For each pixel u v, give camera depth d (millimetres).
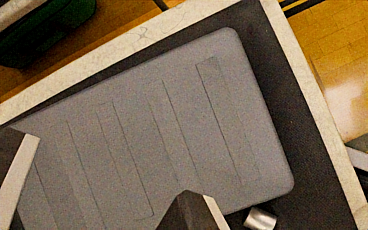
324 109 522
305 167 526
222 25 550
